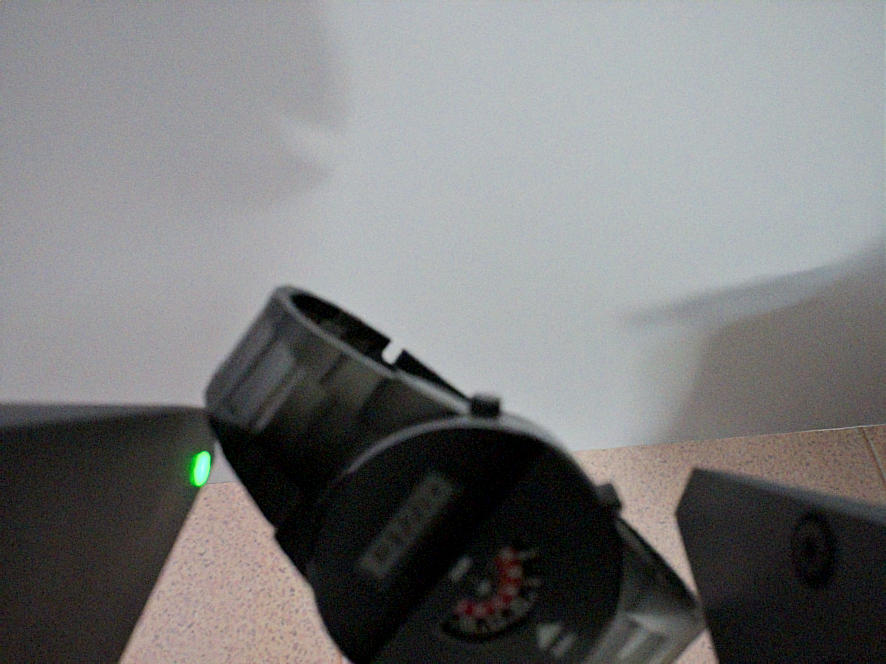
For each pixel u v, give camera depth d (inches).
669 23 6.61
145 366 11.26
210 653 14.88
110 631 3.33
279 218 8.44
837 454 17.97
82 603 3.00
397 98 7.03
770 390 15.33
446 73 6.82
